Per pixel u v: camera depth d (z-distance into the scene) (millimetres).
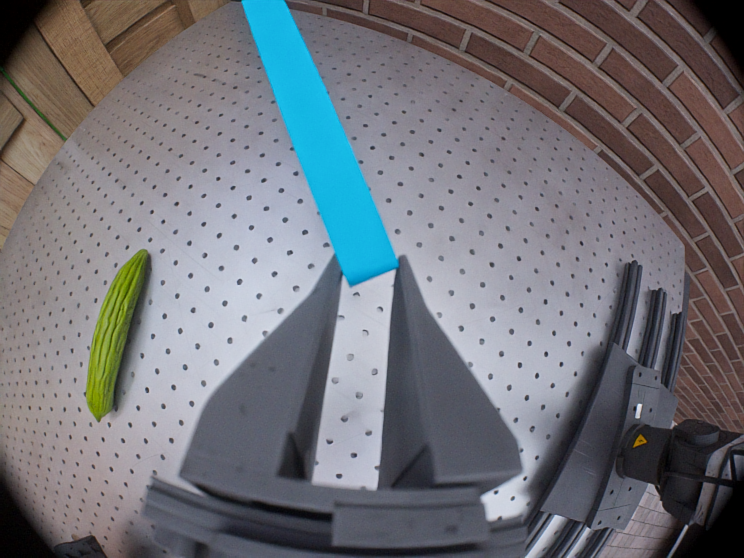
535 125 352
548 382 259
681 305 302
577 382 261
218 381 237
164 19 399
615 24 224
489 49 411
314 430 84
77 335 228
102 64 312
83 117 355
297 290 277
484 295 278
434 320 81
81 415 203
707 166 266
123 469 196
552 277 290
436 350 72
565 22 280
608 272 300
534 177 324
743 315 348
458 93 353
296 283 267
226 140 304
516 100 364
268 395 56
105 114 312
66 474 174
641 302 294
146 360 233
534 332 272
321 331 73
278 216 283
